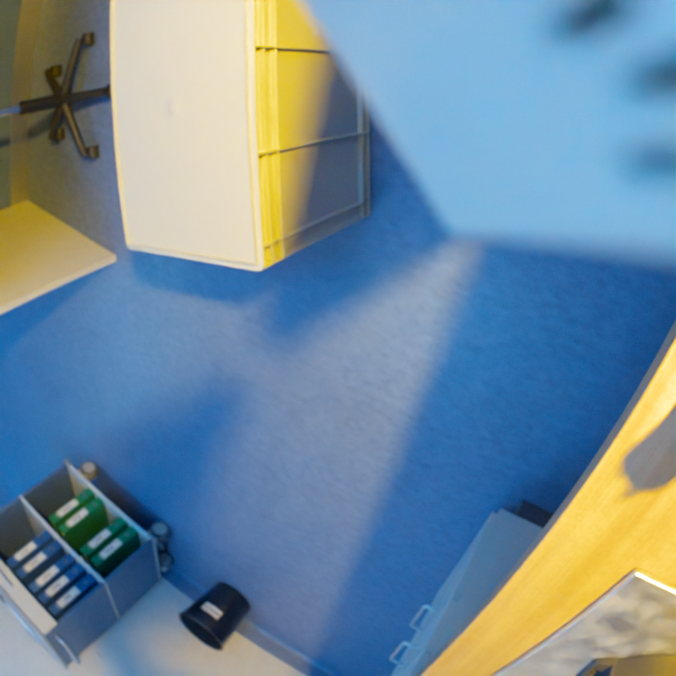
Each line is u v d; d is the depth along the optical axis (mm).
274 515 1939
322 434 1631
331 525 1801
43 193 1915
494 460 1377
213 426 1888
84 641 1976
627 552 424
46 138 1780
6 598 1708
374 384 1461
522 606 511
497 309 1214
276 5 782
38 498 2349
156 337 1850
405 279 1294
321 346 1495
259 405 1716
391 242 1273
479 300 1226
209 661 2251
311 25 905
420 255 1252
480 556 1176
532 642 529
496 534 1245
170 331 1795
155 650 2202
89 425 2454
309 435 1661
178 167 930
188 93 856
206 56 810
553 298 1141
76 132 1549
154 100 898
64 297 2102
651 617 427
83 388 2324
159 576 2518
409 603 1800
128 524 2385
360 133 1140
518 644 541
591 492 420
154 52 856
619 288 1061
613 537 426
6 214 1849
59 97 1469
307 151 993
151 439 2162
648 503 397
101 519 2456
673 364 348
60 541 2105
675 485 379
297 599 2156
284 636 2414
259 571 2198
